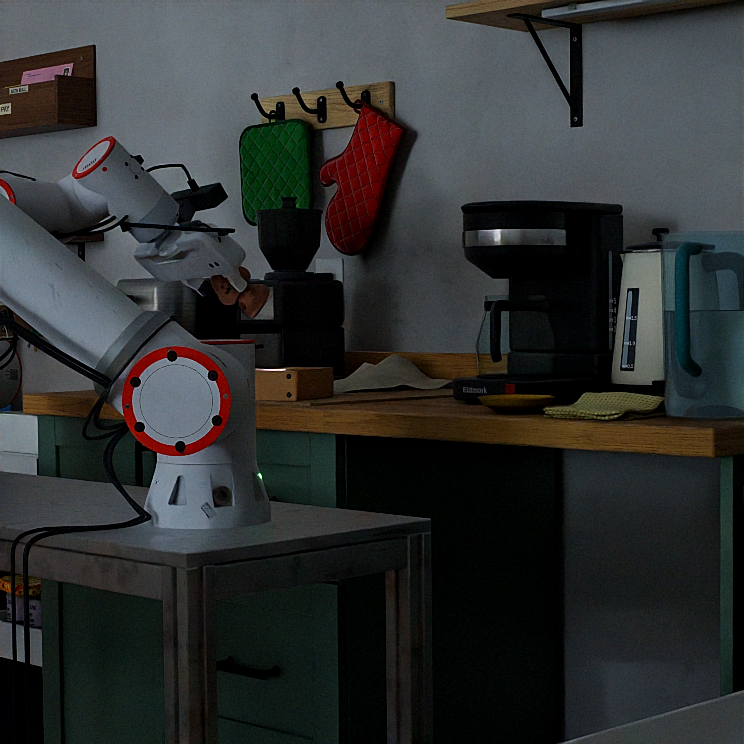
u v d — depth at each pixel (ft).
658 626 8.656
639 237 8.652
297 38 10.329
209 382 5.924
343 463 7.862
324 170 9.988
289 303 9.239
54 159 12.091
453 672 8.435
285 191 10.270
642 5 8.028
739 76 8.215
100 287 6.050
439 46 9.540
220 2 10.804
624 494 8.774
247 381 6.409
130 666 8.985
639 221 8.649
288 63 10.392
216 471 6.413
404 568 6.539
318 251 10.269
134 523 6.387
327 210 10.004
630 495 8.748
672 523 8.575
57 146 12.061
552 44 8.991
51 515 6.824
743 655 6.517
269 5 10.491
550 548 8.969
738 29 8.209
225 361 6.152
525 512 8.814
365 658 7.985
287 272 9.360
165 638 5.837
